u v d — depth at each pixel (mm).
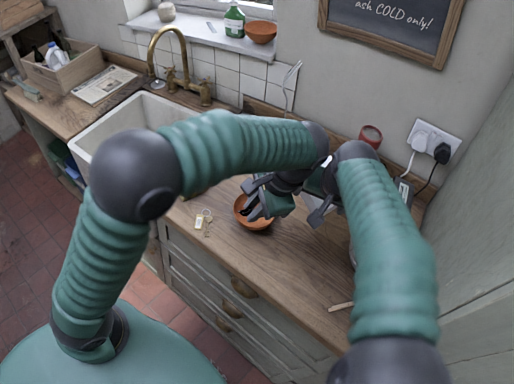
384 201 174
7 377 493
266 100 890
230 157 259
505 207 132
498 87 197
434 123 374
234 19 849
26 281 1796
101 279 309
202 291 1004
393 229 143
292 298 517
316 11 566
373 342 104
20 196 2390
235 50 868
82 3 1507
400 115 466
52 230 2031
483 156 222
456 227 248
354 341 124
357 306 137
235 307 792
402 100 446
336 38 555
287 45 710
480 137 247
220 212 765
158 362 431
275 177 411
